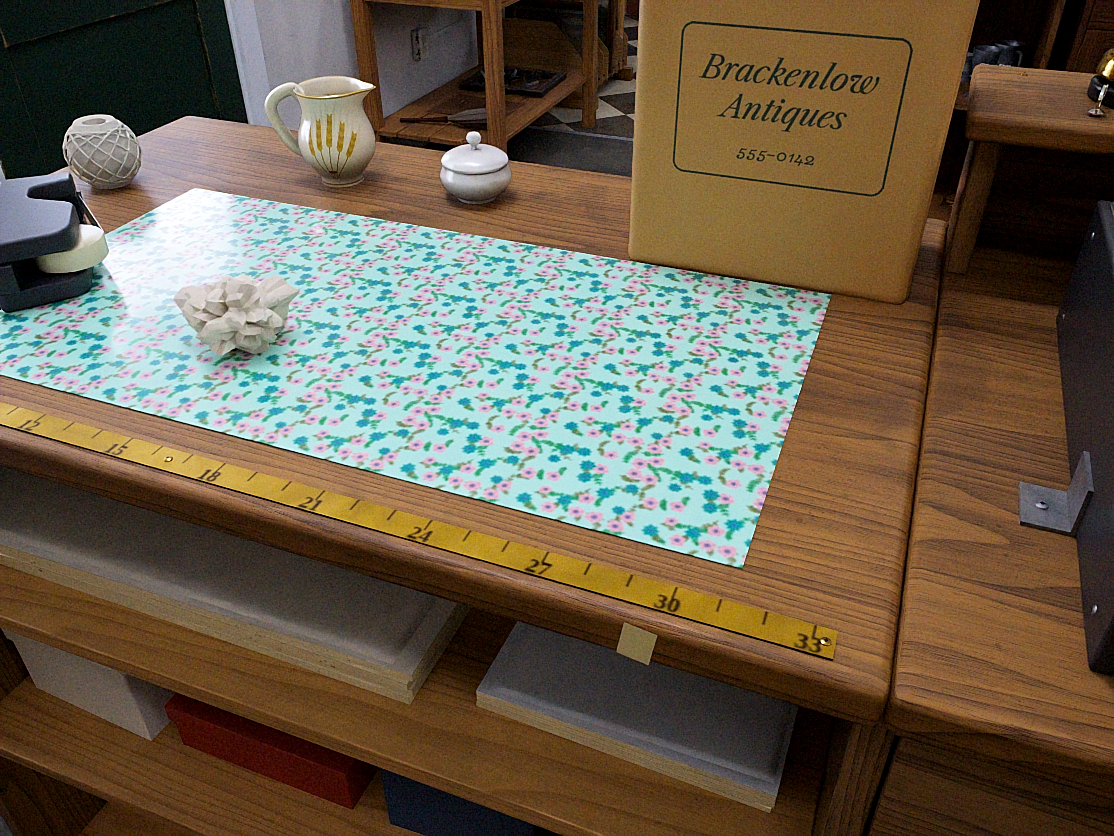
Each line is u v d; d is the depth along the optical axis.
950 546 0.539
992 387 0.677
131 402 0.660
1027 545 0.540
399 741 0.732
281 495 0.575
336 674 0.777
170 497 0.589
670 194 0.803
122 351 0.718
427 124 3.387
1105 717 0.442
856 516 0.561
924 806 0.512
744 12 0.701
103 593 0.850
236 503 0.573
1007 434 0.629
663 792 0.695
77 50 2.241
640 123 0.777
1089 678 0.461
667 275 0.824
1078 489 0.548
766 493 0.577
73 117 2.270
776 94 0.725
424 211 0.946
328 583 0.825
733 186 0.778
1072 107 0.745
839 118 0.717
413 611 0.797
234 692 0.771
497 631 0.825
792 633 0.483
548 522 0.556
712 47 0.723
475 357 0.710
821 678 0.465
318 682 0.779
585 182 1.012
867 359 0.709
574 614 0.506
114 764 1.010
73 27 2.205
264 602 0.806
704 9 0.710
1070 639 0.482
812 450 0.615
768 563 0.528
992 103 0.755
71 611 0.845
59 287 0.777
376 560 0.545
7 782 1.115
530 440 0.622
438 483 0.585
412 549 0.538
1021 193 0.868
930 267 0.839
